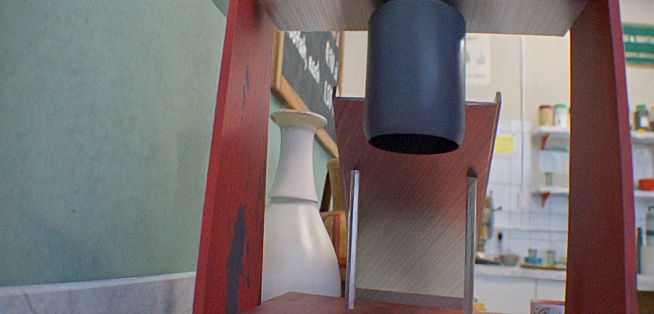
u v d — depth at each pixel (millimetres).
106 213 405
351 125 421
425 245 510
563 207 3004
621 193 257
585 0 296
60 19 338
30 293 298
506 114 3167
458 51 314
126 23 424
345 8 348
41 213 326
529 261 2833
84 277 376
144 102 460
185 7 535
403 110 301
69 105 353
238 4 332
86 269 378
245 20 346
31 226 316
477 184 438
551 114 2963
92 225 385
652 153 2929
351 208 445
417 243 510
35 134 318
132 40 435
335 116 423
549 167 3063
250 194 371
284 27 390
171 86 512
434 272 539
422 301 609
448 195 454
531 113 3133
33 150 316
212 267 303
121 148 424
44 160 328
